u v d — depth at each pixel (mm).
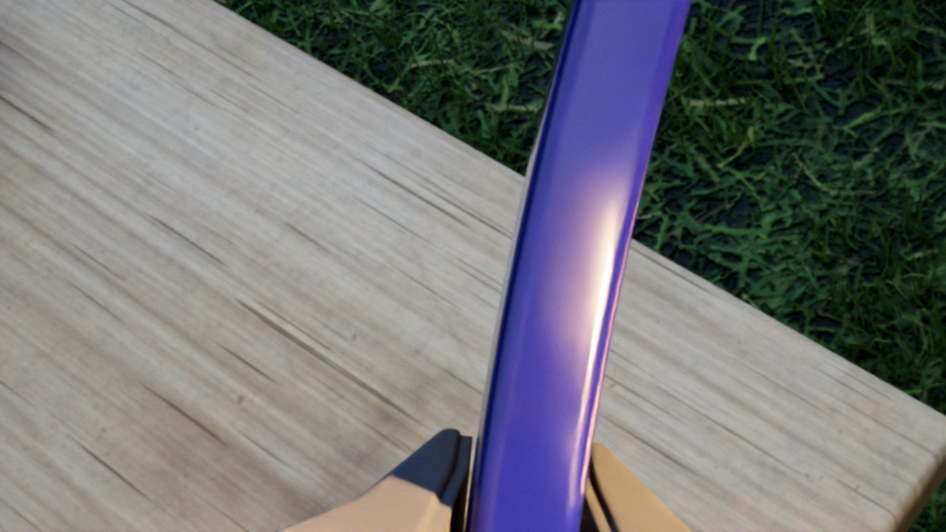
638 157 111
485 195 589
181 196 612
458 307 568
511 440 113
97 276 600
